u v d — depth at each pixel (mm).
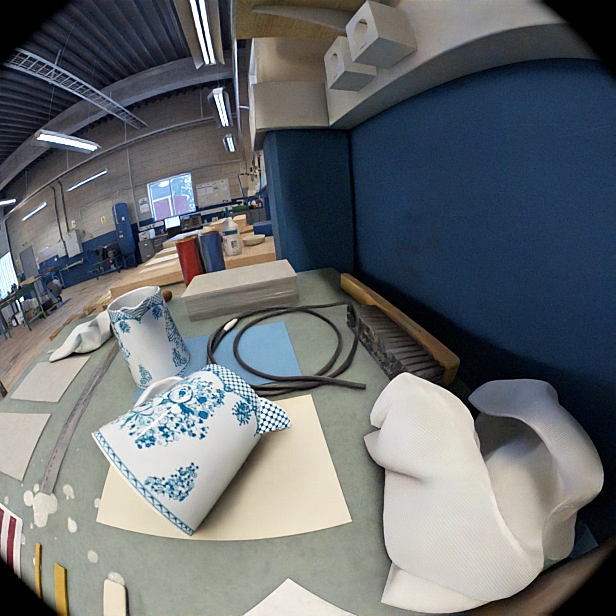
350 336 306
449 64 129
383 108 311
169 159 5280
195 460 100
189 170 5544
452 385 205
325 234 573
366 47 151
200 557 86
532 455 72
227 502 127
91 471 127
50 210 4458
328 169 503
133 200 5439
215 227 1630
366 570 79
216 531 105
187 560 82
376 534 101
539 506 51
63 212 4717
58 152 3691
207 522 111
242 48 2916
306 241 570
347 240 592
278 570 84
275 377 239
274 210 569
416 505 69
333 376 237
